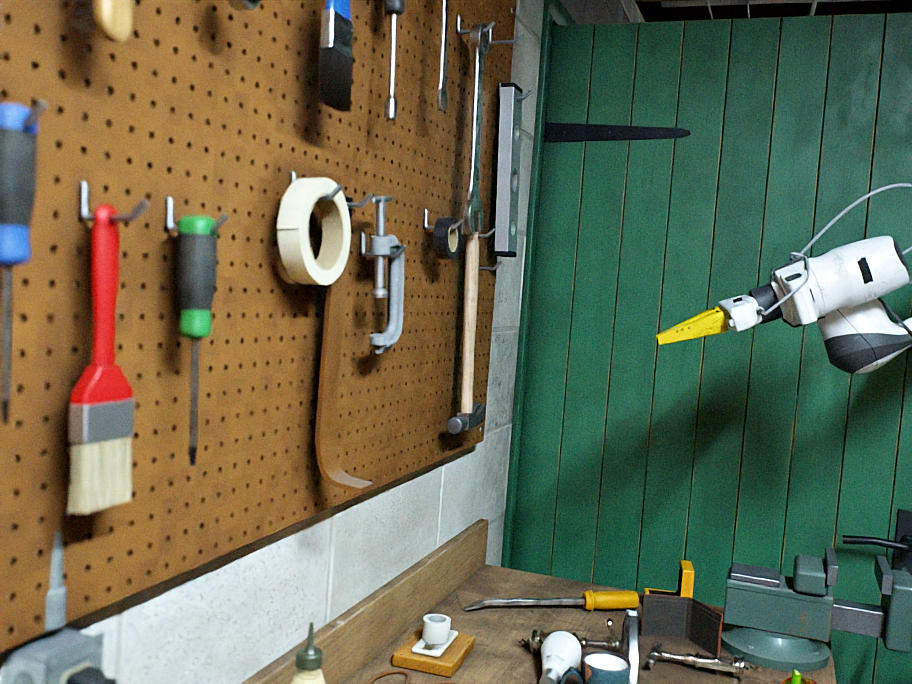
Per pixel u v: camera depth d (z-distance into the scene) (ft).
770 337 5.940
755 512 6.007
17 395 2.106
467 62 4.708
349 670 4.024
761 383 5.969
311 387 3.440
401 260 3.760
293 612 3.643
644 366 6.256
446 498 5.259
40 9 2.067
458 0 4.522
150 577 2.628
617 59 6.264
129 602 2.682
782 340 5.912
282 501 3.309
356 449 3.870
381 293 3.580
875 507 5.730
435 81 4.323
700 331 4.309
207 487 2.857
